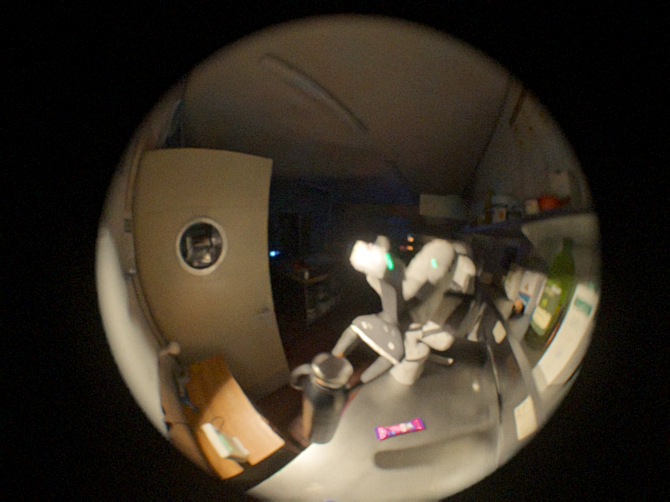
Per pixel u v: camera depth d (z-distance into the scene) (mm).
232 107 487
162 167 190
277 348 1024
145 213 189
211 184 459
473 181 1511
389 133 1144
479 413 254
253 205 698
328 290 2352
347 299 2930
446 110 565
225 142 967
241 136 975
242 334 760
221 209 549
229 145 1064
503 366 344
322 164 2181
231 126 735
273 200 3825
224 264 629
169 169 230
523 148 243
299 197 4608
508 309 323
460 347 736
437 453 156
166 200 277
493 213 556
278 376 1050
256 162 618
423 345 531
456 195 2699
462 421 257
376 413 398
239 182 584
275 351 1009
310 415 142
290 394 1032
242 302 752
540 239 221
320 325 2277
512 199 412
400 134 1122
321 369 152
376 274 127
